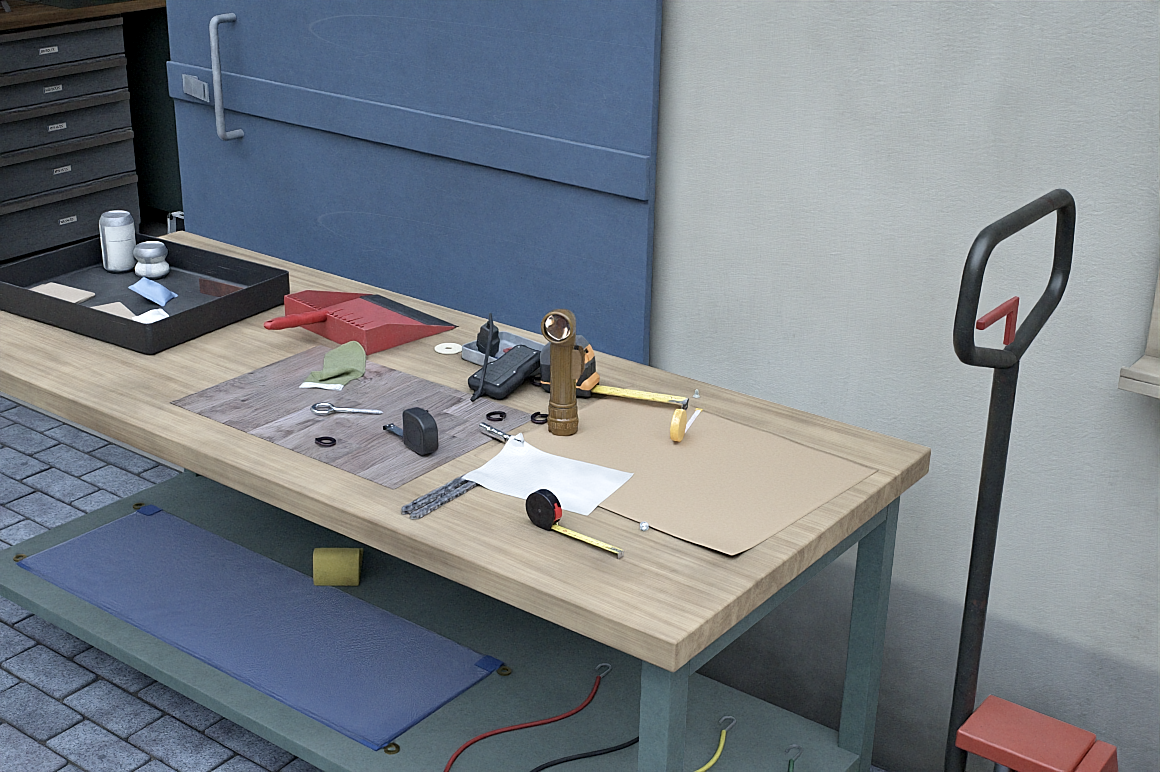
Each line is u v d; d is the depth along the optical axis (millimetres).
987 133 2375
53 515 3727
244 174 3392
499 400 2530
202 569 3087
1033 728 2221
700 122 2686
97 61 5288
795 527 2138
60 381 2568
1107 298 2338
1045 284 2391
